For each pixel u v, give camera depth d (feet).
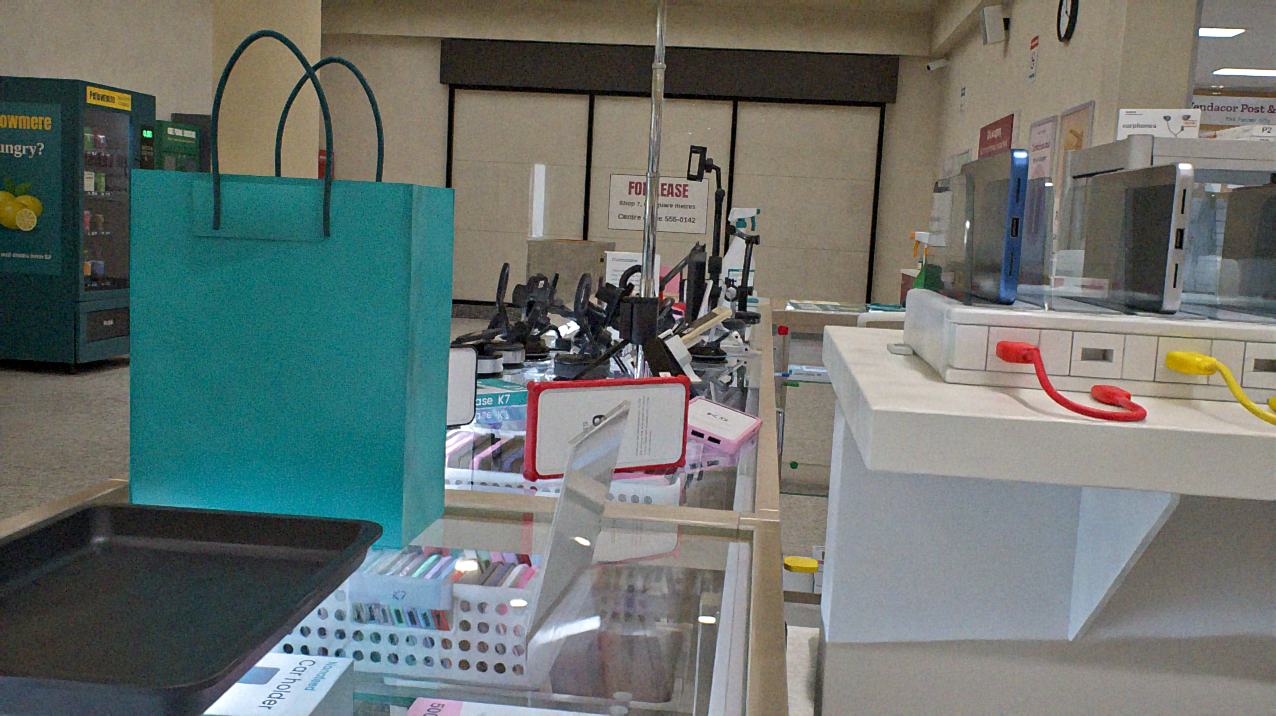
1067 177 8.209
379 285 2.374
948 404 1.505
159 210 2.413
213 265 2.417
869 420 1.461
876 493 1.923
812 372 10.449
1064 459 1.434
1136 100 18.748
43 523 2.199
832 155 40.005
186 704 1.541
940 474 1.453
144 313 2.436
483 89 40.828
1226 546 1.873
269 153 16.667
